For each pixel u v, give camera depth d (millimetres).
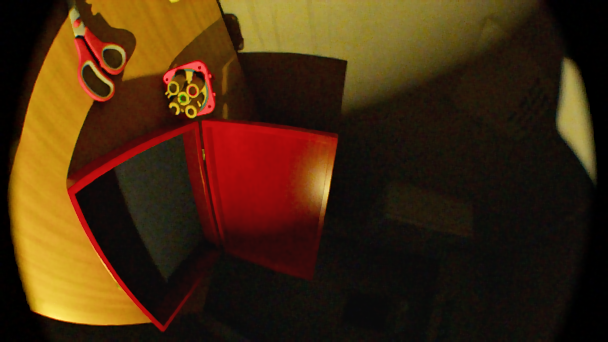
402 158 534
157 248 249
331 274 1382
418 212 592
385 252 1326
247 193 332
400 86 330
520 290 491
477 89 227
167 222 272
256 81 458
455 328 877
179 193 296
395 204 619
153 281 235
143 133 200
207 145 286
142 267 212
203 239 386
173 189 279
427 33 207
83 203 105
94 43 69
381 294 1252
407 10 192
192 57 251
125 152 146
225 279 1453
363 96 395
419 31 213
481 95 230
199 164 292
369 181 743
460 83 244
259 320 1286
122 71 133
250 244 397
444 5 148
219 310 1340
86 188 110
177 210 295
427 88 300
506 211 473
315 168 278
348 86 386
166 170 256
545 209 266
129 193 186
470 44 171
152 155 221
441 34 193
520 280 533
